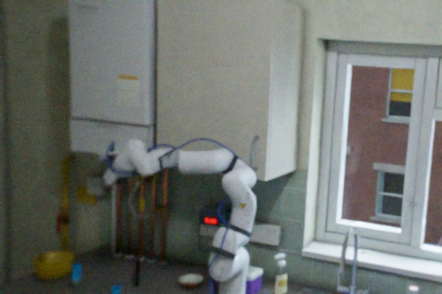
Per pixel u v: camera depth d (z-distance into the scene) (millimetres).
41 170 2914
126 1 2278
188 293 2346
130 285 2398
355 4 2283
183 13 2177
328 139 2547
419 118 2412
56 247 2949
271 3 2056
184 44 2194
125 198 2767
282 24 2145
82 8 2348
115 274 2509
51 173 2897
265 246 2556
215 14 2135
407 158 2452
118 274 2511
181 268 2621
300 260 2508
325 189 2584
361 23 2285
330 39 2435
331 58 2491
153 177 2610
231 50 2134
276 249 2540
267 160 2155
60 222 2839
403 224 2449
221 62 2154
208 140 2218
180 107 2238
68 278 2443
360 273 2423
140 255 2698
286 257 2529
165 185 2602
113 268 2578
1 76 2891
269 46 2081
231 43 2130
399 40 2244
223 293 1998
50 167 2894
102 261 2658
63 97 2811
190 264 2678
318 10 2337
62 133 2843
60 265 2425
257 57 2103
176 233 2701
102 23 2328
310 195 2504
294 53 2289
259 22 2082
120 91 2345
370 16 2270
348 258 2409
